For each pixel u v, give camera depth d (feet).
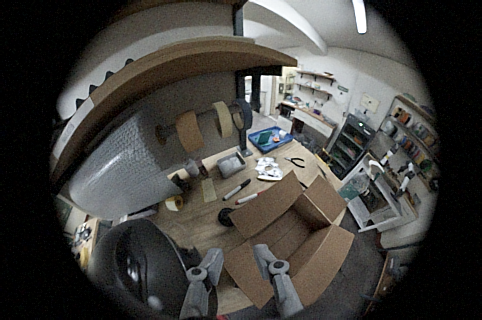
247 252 0.429
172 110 0.741
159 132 0.503
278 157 1.537
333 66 2.090
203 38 0.177
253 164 1.450
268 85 7.672
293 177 0.752
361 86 1.380
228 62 0.380
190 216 0.888
